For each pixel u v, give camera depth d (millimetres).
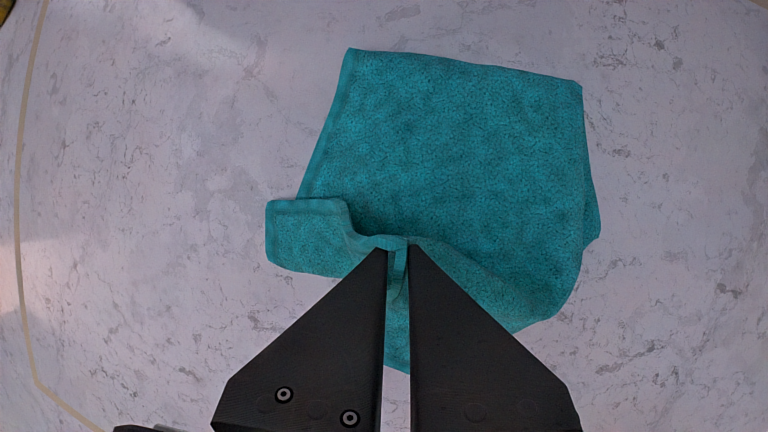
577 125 157
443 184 180
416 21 193
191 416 261
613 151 180
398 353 213
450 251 151
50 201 270
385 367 221
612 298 189
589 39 175
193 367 252
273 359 77
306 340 84
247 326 236
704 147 167
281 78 211
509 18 182
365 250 138
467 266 149
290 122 214
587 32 174
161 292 249
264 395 66
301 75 209
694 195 172
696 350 180
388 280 169
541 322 199
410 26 194
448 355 78
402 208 186
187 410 261
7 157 285
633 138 177
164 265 245
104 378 283
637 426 193
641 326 187
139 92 234
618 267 187
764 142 155
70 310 281
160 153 235
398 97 184
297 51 208
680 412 185
